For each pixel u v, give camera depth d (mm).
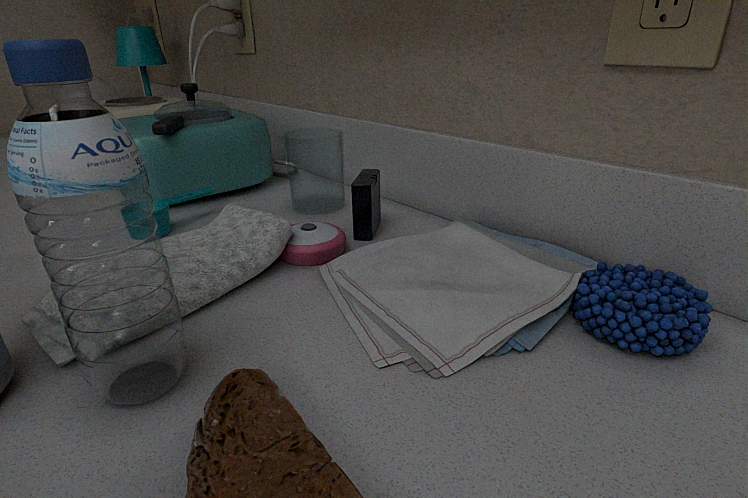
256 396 279
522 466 245
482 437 263
